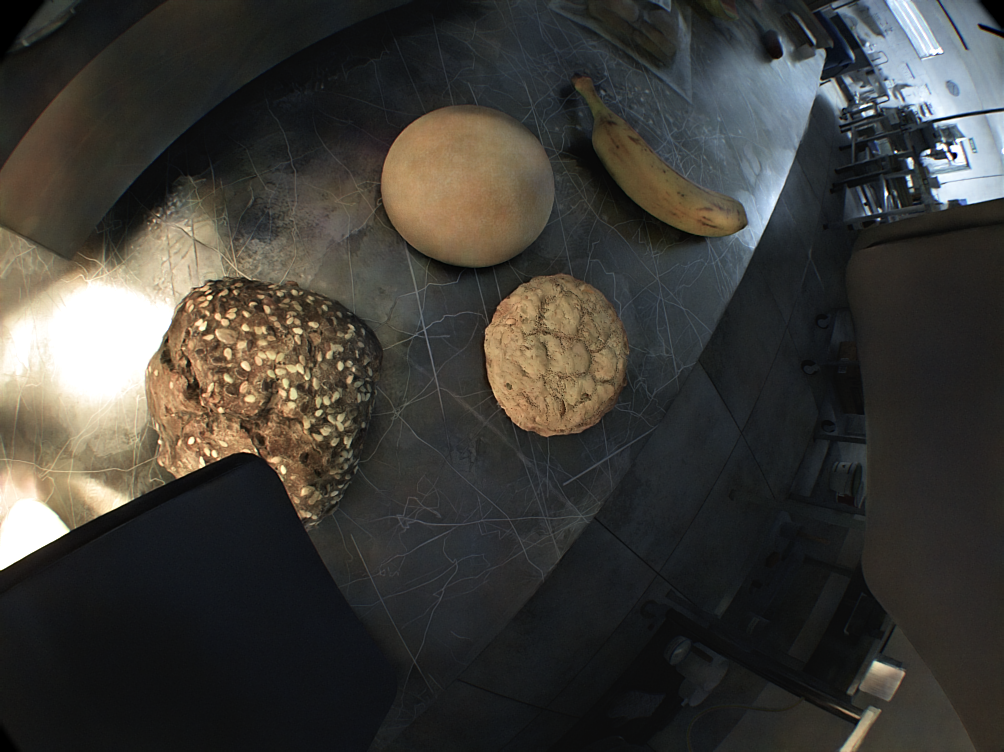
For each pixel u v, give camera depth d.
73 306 0.099
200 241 0.132
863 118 2.134
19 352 0.077
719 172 0.273
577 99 0.212
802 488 1.689
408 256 0.176
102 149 0.064
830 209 1.935
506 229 0.153
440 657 0.188
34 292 0.081
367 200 0.165
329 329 0.134
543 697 1.053
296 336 0.124
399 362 0.177
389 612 0.176
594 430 0.222
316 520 0.147
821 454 1.789
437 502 0.186
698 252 0.257
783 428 1.535
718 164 0.273
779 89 0.364
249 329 0.117
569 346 0.191
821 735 0.648
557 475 0.213
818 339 1.713
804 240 1.662
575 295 0.196
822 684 0.638
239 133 0.133
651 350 0.238
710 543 1.333
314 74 0.144
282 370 0.120
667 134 0.246
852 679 0.516
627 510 1.133
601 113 0.195
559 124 0.206
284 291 0.133
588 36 0.215
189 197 0.126
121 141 0.071
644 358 0.236
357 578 0.170
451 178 0.134
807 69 0.476
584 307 0.198
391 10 0.155
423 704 0.184
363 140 0.161
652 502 1.176
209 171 0.129
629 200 0.229
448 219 0.143
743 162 0.292
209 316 0.111
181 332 0.109
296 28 0.104
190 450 0.109
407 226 0.150
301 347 0.126
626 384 0.220
